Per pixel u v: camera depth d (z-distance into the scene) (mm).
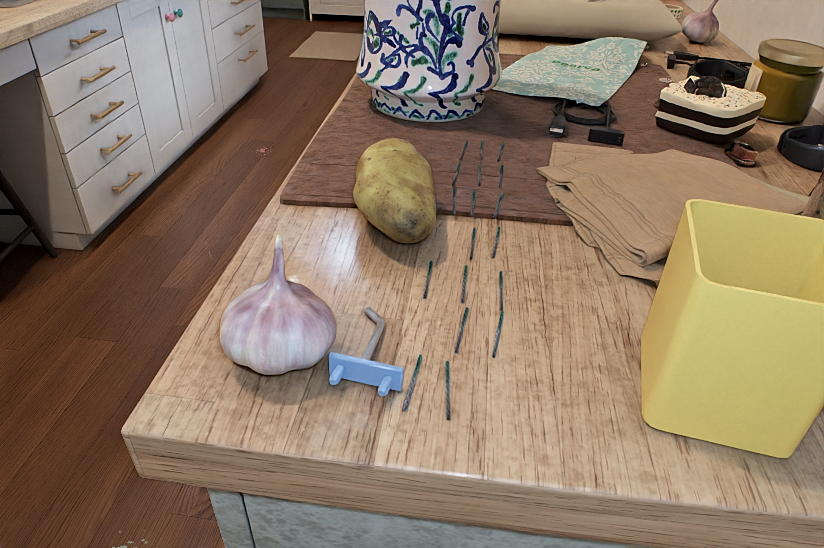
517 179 487
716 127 542
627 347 330
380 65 559
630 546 287
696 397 263
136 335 1674
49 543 1163
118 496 1256
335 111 604
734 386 253
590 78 712
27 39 1589
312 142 539
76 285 1857
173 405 289
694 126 557
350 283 373
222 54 2832
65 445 1359
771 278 298
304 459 268
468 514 275
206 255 2009
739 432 266
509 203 454
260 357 282
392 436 277
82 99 1856
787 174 520
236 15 2943
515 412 290
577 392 302
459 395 299
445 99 561
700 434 274
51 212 1937
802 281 291
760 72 610
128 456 1341
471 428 282
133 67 2108
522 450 272
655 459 269
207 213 2239
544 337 336
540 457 269
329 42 4237
